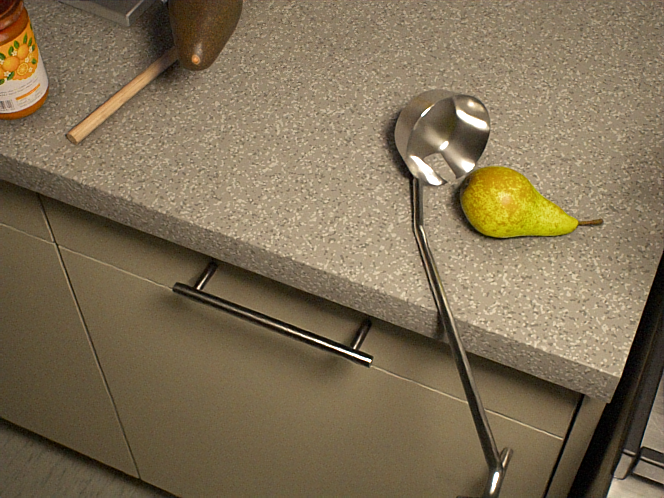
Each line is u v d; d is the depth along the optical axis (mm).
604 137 905
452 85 949
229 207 859
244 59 974
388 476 1147
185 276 1005
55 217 1030
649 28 996
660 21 1002
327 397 1067
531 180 875
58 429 1518
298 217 851
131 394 1293
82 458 1717
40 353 1322
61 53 982
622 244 830
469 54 975
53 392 1410
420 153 890
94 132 915
